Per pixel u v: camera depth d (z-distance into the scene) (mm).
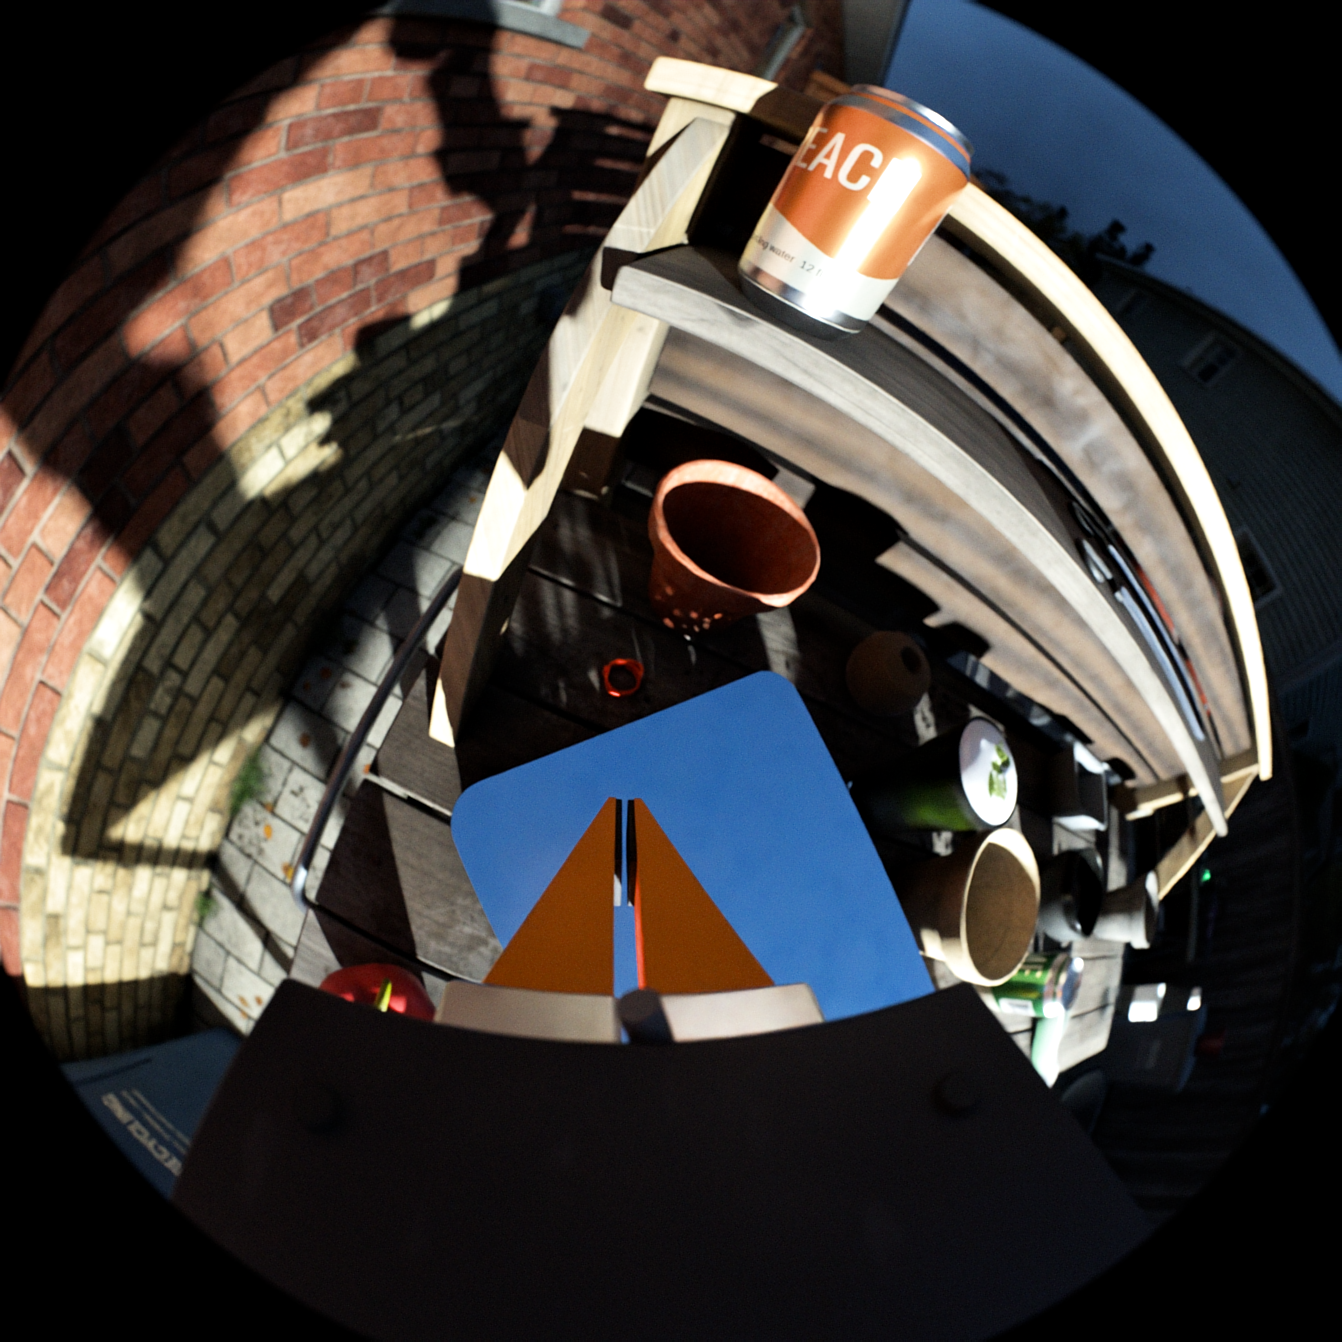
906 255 103
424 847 240
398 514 1195
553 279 1182
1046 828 449
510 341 1234
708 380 293
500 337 1154
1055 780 459
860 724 402
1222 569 158
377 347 687
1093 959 403
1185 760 240
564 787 180
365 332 618
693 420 333
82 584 206
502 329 1137
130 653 353
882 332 211
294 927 725
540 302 1217
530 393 177
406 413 961
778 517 332
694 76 67
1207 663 272
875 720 402
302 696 960
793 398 286
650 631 356
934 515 328
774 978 173
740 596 265
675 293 134
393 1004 152
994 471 164
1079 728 485
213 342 277
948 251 147
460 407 1213
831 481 340
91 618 240
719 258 174
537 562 346
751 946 177
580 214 982
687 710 213
